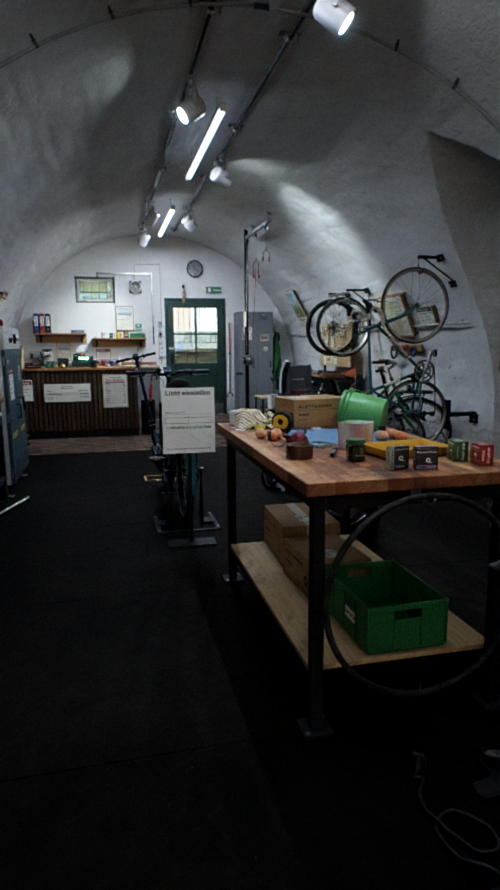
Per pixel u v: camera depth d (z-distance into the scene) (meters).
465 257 5.190
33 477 5.794
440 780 1.742
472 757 1.837
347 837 1.545
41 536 3.992
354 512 3.881
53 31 3.153
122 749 1.883
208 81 4.321
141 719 2.031
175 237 10.269
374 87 4.029
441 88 3.751
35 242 7.203
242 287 10.676
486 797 1.665
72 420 8.216
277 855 1.493
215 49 3.840
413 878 1.429
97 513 4.526
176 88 4.402
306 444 2.164
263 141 5.394
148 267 10.251
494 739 1.919
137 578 3.254
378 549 3.679
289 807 1.644
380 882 1.419
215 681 2.253
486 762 1.797
